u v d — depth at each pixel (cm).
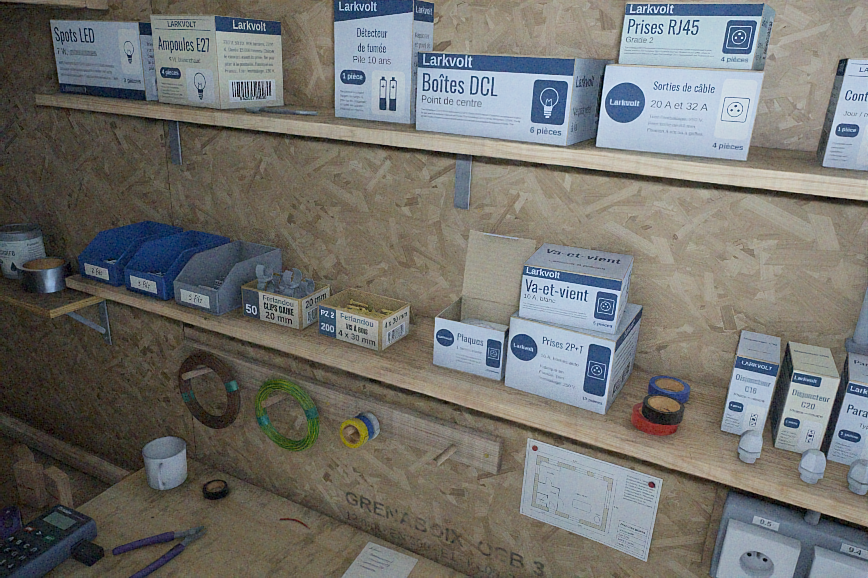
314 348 93.2
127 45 98.6
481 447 106.0
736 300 82.8
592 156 66.4
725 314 84.0
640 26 65.7
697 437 75.1
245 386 129.1
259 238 118.7
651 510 97.0
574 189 88.6
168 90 96.6
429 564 119.2
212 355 129.4
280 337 96.3
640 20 65.5
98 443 165.2
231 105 93.6
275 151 111.1
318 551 121.1
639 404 78.9
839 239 75.6
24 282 135.2
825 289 77.7
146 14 115.9
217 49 89.5
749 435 69.9
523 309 80.8
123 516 127.8
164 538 121.1
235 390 127.7
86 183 137.5
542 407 80.1
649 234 85.6
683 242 83.9
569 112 67.9
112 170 132.4
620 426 76.7
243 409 134.6
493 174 93.5
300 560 118.8
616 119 67.8
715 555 88.5
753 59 61.3
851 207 74.1
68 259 141.7
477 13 87.9
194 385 140.0
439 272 102.6
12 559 109.8
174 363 141.1
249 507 131.8
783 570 82.4
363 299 101.6
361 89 85.7
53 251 150.3
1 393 181.8
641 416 76.2
